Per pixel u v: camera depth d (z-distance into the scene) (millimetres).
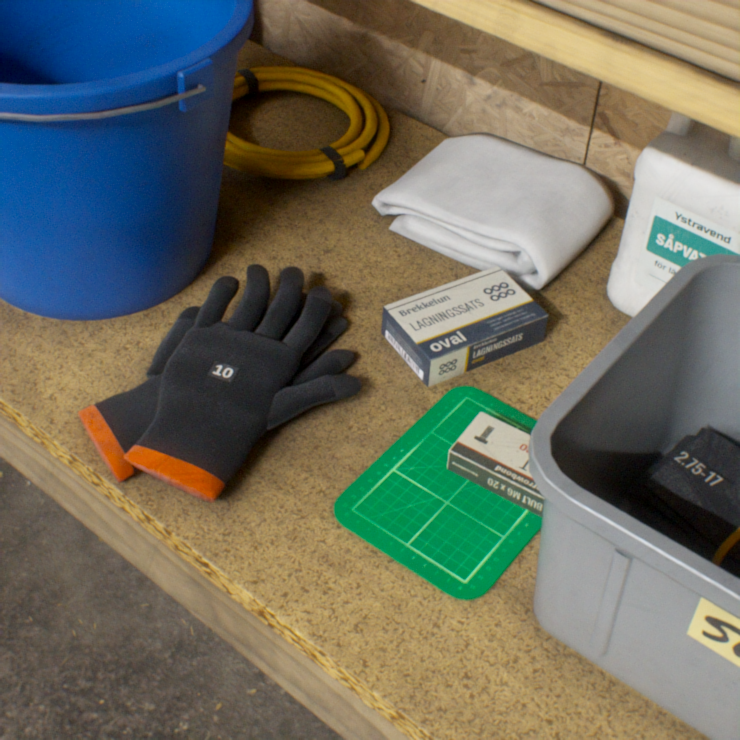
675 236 951
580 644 753
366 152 1209
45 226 900
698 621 658
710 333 855
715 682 682
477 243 1066
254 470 873
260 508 846
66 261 931
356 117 1212
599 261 1089
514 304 986
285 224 1108
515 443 874
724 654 660
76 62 1072
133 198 900
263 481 865
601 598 708
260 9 1417
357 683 748
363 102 1239
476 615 786
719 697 688
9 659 987
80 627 1015
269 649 818
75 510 935
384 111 1252
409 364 964
